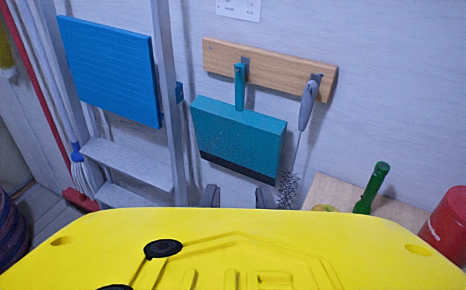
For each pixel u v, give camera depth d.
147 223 0.080
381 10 0.523
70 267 0.059
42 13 0.793
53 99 1.235
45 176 1.771
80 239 0.072
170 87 0.737
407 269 0.060
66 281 0.055
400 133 0.632
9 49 1.081
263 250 0.066
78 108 1.000
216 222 0.080
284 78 0.662
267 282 0.055
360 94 0.625
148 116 0.829
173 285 0.054
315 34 0.600
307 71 0.629
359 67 0.596
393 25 0.527
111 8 0.811
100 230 0.077
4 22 1.090
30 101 1.344
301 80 0.646
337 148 0.726
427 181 0.664
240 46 0.674
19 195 1.824
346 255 0.064
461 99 0.541
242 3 0.632
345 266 0.060
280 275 0.056
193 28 0.725
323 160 0.766
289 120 0.745
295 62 0.630
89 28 0.755
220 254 0.065
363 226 0.080
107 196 1.201
